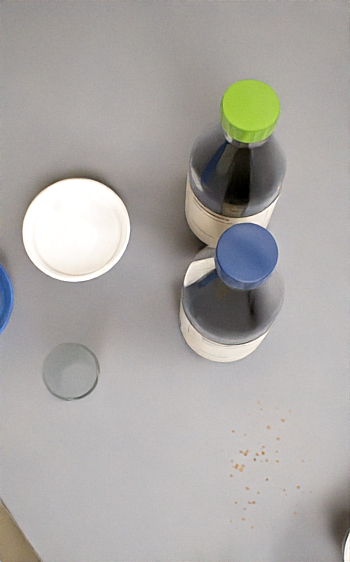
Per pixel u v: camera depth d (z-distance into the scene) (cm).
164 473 59.6
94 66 66.9
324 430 60.3
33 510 58.9
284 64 67.0
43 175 64.7
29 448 60.0
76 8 68.2
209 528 58.7
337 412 60.6
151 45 67.4
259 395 60.9
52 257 62.0
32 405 60.7
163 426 60.4
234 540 58.5
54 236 62.8
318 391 61.0
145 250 63.4
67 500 59.1
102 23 67.9
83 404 60.7
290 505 59.1
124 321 62.1
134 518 58.8
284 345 61.8
